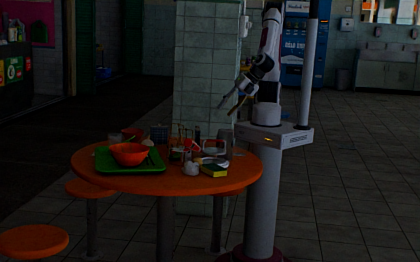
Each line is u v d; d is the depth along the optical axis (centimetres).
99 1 1125.5
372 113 826.8
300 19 1007.6
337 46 1085.1
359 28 1070.8
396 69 1038.0
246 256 288.7
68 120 664.5
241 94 468.7
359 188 459.0
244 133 268.2
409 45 1065.3
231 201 411.3
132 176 220.7
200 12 343.1
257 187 276.5
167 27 1120.6
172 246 259.3
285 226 368.3
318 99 937.3
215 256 317.8
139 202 398.9
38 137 573.8
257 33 809.4
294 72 1035.0
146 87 971.2
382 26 1064.1
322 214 394.3
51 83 833.5
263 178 274.4
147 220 366.1
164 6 1110.4
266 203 278.0
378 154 577.9
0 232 335.0
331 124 725.6
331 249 335.8
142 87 968.6
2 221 351.8
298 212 395.7
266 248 285.5
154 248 324.1
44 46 819.1
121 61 1151.9
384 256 329.8
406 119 791.5
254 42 813.3
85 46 830.6
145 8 1116.6
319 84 1033.4
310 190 447.0
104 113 718.9
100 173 222.5
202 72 352.8
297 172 496.1
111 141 275.6
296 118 754.7
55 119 666.2
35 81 836.1
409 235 364.1
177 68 354.3
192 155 257.3
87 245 307.0
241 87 237.9
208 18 343.4
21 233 231.6
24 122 640.9
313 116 776.5
